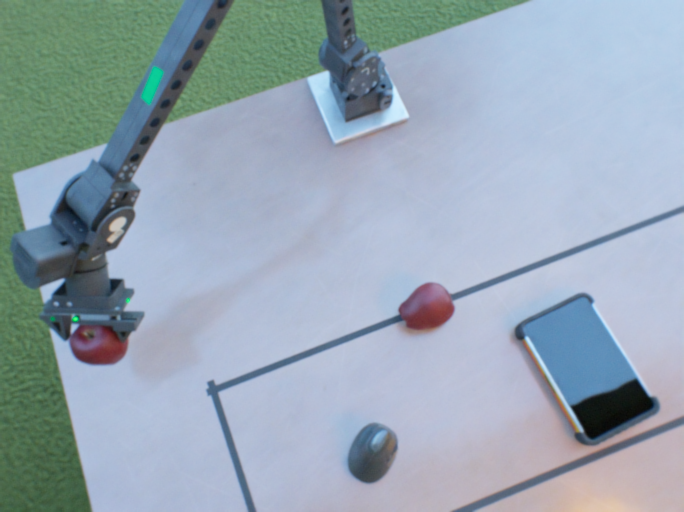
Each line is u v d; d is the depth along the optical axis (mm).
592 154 1121
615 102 1154
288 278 1055
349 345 1018
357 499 944
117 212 735
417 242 1073
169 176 1117
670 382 994
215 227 1085
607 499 941
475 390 993
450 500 942
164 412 987
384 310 1035
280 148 1132
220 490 950
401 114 1134
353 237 1077
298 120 1150
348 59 936
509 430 973
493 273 1054
